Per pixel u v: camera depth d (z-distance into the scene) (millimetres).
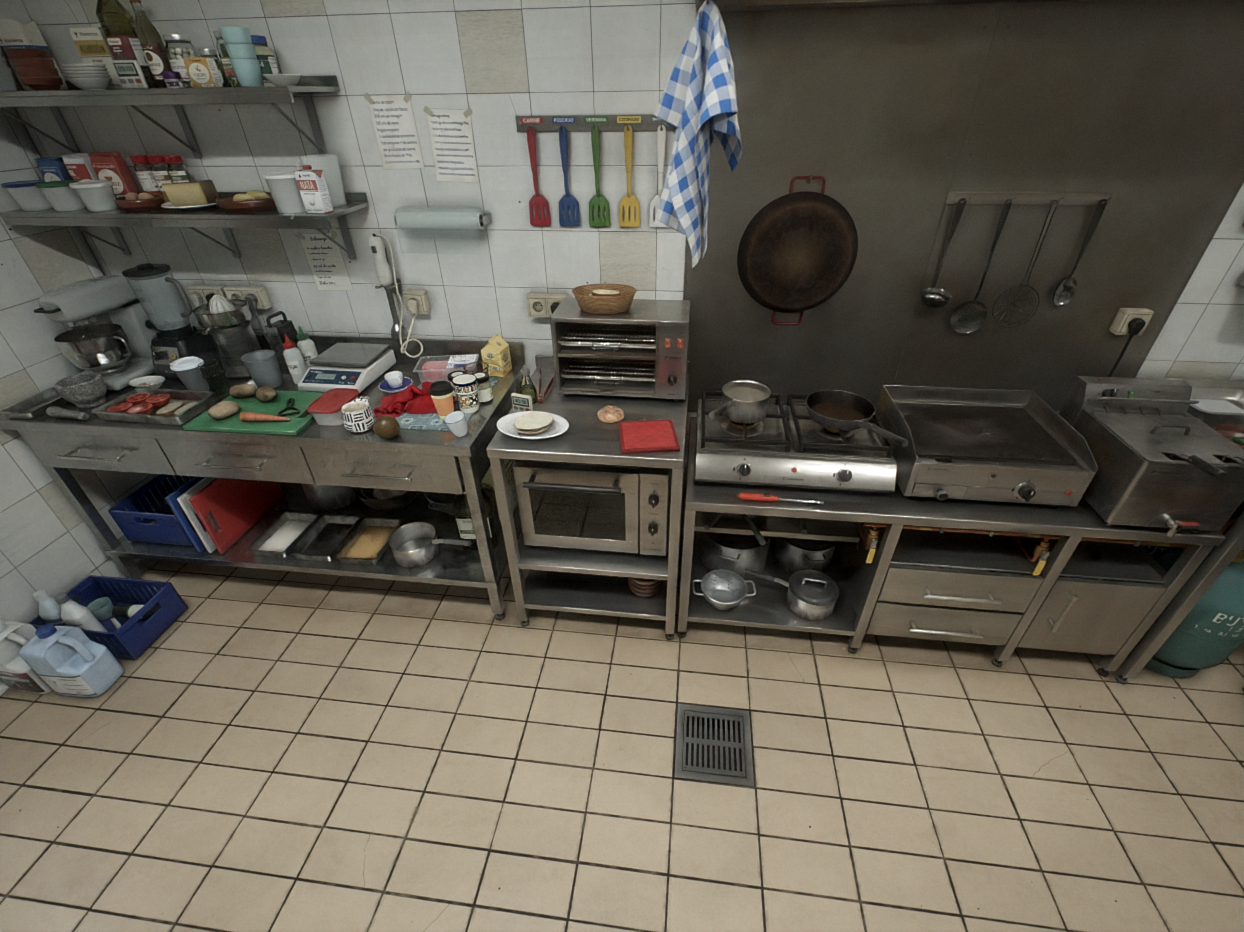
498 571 2151
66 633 1903
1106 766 1721
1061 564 1725
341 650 2118
